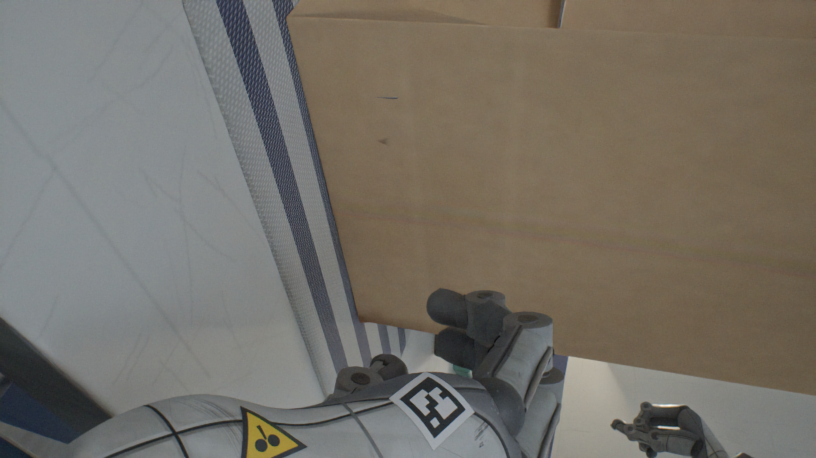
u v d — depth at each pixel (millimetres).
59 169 162
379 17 250
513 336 199
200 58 209
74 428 232
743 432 1130
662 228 286
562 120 257
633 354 367
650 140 254
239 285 262
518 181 287
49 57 153
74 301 176
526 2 278
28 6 145
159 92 193
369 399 150
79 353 181
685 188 267
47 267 164
